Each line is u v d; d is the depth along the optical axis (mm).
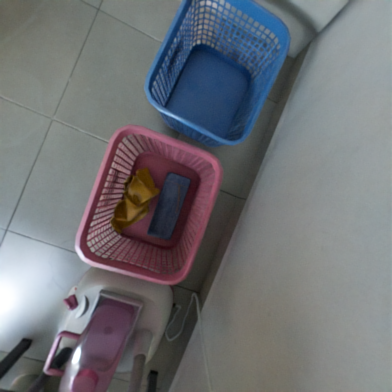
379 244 248
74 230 708
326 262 309
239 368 405
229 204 786
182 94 733
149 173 728
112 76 699
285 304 355
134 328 593
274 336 350
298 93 656
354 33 482
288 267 384
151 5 705
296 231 403
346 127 383
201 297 745
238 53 691
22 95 662
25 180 677
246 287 498
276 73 548
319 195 381
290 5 612
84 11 676
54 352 453
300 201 428
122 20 694
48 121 677
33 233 689
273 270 424
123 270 516
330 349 254
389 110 308
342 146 373
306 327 298
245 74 758
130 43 702
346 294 262
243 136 544
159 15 711
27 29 654
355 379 218
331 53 551
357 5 520
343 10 583
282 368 310
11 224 678
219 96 753
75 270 716
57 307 713
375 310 225
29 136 672
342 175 346
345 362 233
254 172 730
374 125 324
